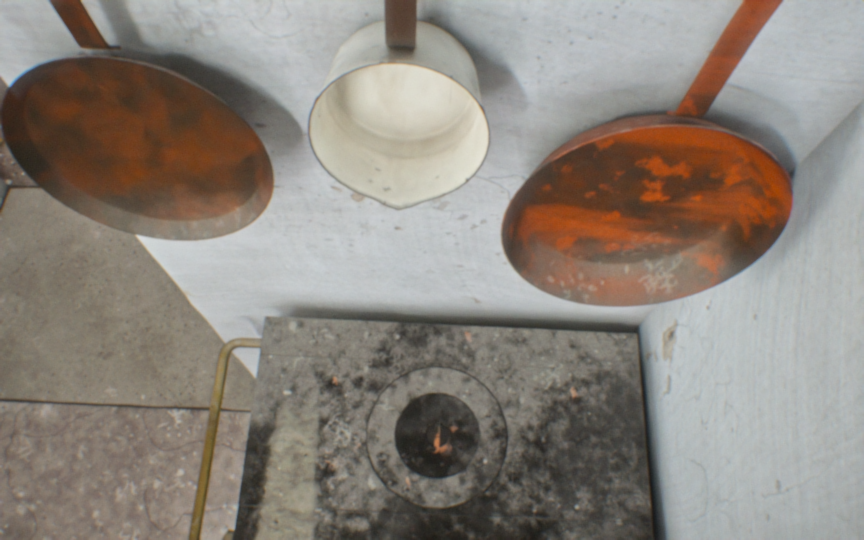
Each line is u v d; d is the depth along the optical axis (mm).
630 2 526
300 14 552
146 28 573
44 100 606
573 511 1052
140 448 1861
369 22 557
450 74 503
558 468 1076
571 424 1103
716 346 906
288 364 1127
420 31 527
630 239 773
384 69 576
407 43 488
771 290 771
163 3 546
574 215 744
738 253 743
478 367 1135
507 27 556
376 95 597
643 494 1065
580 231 765
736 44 499
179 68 618
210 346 1977
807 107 635
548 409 1111
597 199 722
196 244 979
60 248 2082
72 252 2079
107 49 543
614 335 1164
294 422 1091
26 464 1837
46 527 1778
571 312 1185
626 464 1082
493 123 678
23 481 1821
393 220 886
